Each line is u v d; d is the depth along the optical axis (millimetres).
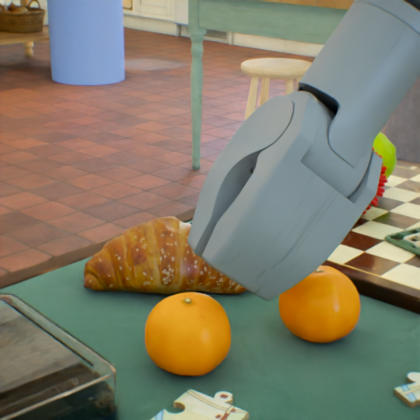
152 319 551
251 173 556
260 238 530
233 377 562
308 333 593
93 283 674
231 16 3119
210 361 545
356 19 545
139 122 4218
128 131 4041
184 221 842
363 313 656
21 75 5303
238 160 548
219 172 559
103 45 5031
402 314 656
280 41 6422
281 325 634
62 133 3975
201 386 551
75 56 5017
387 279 685
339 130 534
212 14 3181
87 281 677
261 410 526
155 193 3159
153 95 4843
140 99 4732
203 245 555
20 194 3116
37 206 2995
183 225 694
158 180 3313
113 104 4594
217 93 4935
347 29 546
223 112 4469
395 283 678
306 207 536
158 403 531
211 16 3186
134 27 7494
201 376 562
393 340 616
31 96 4730
